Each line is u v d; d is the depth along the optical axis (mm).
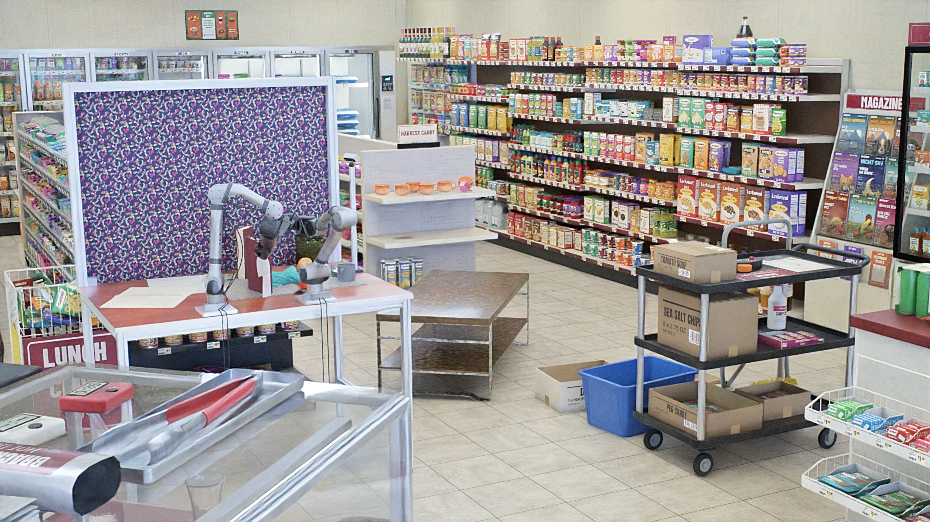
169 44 11747
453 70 11375
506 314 7870
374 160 7977
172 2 11693
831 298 6937
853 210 6837
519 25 10636
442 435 5456
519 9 10608
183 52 11772
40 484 1095
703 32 8293
